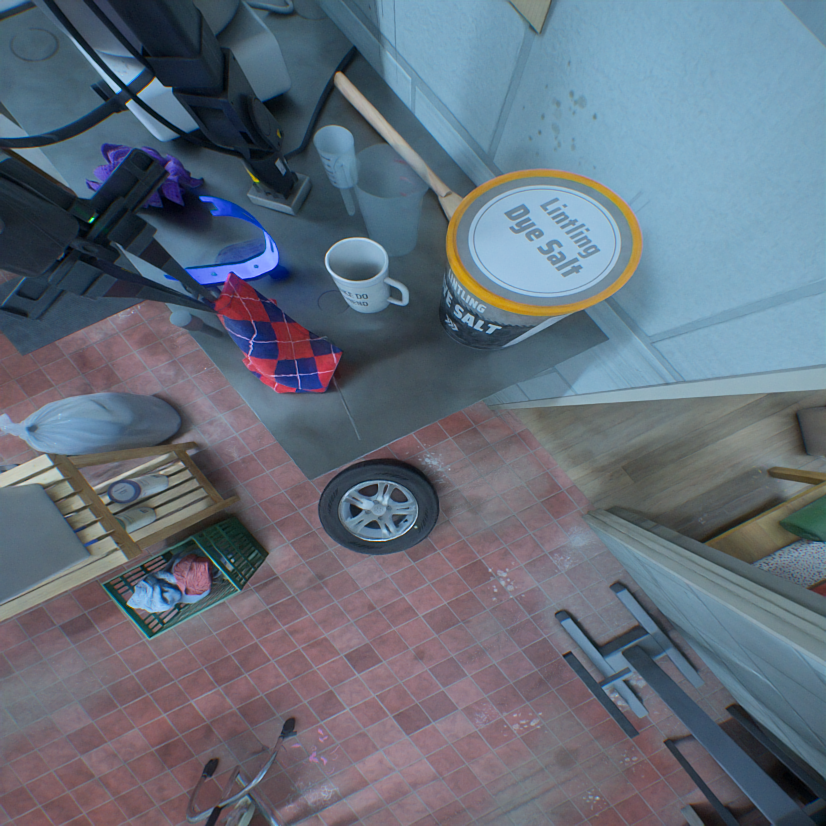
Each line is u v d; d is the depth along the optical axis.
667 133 0.220
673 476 1.260
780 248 0.213
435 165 0.415
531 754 1.191
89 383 1.242
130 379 1.244
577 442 1.261
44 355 1.242
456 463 1.248
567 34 0.228
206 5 0.305
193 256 0.402
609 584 1.233
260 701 1.185
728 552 1.048
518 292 0.231
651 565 0.923
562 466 1.254
